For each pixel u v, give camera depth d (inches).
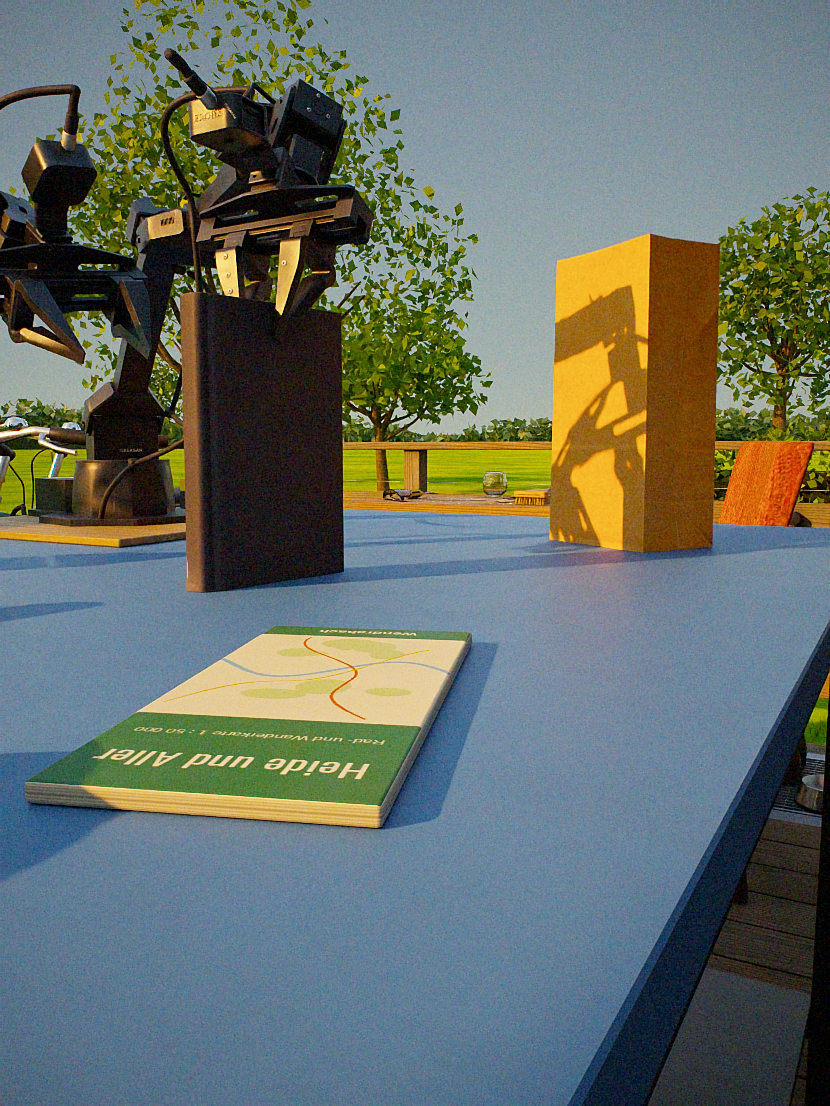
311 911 8.70
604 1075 6.68
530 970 7.72
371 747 12.43
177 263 40.32
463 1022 7.02
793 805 99.52
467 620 23.01
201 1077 6.41
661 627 22.07
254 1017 7.09
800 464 71.65
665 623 22.56
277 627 20.56
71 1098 6.20
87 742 12.71
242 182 33.96
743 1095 42.37
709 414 38.28
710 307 37.60
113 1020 7.05
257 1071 6.47
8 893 9.05
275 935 8.28
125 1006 7.22
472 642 20.47
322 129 30.41
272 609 24.59
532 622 22.73
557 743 13.57
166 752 12.24
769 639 20.69
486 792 11.67
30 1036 6.85
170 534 41.84
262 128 27.10
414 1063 6.56
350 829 10.56
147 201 40.50
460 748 13.36
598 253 38.60
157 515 47.73
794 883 81.80
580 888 9.14
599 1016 7.09
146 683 17.01
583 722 14.58
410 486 141.25
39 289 28.75
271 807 10.70
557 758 12.92
